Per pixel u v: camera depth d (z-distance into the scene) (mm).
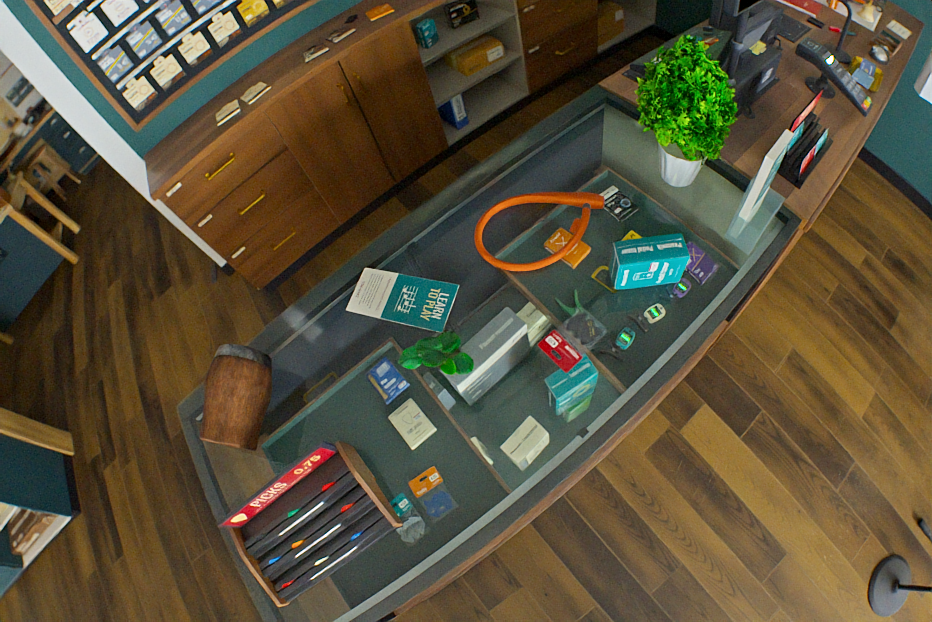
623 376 891
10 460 1499
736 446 1350
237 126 1399
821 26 949
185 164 1366
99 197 3376
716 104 566
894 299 1371
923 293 1327
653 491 1364
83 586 1602
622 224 1058
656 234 1024
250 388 683
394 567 813
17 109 3014
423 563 618
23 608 1577
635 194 1086
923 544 910
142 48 1154
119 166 1479
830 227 1609
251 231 1776
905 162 1451
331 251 2184
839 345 1381
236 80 1593
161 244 2642
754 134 807
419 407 964
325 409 1012
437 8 1918
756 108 841
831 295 1478
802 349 1425
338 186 1923
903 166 1477
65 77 1074
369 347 1127
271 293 2156
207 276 2350
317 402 1008
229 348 701
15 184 2374
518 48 2001
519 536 1405
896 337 1303
